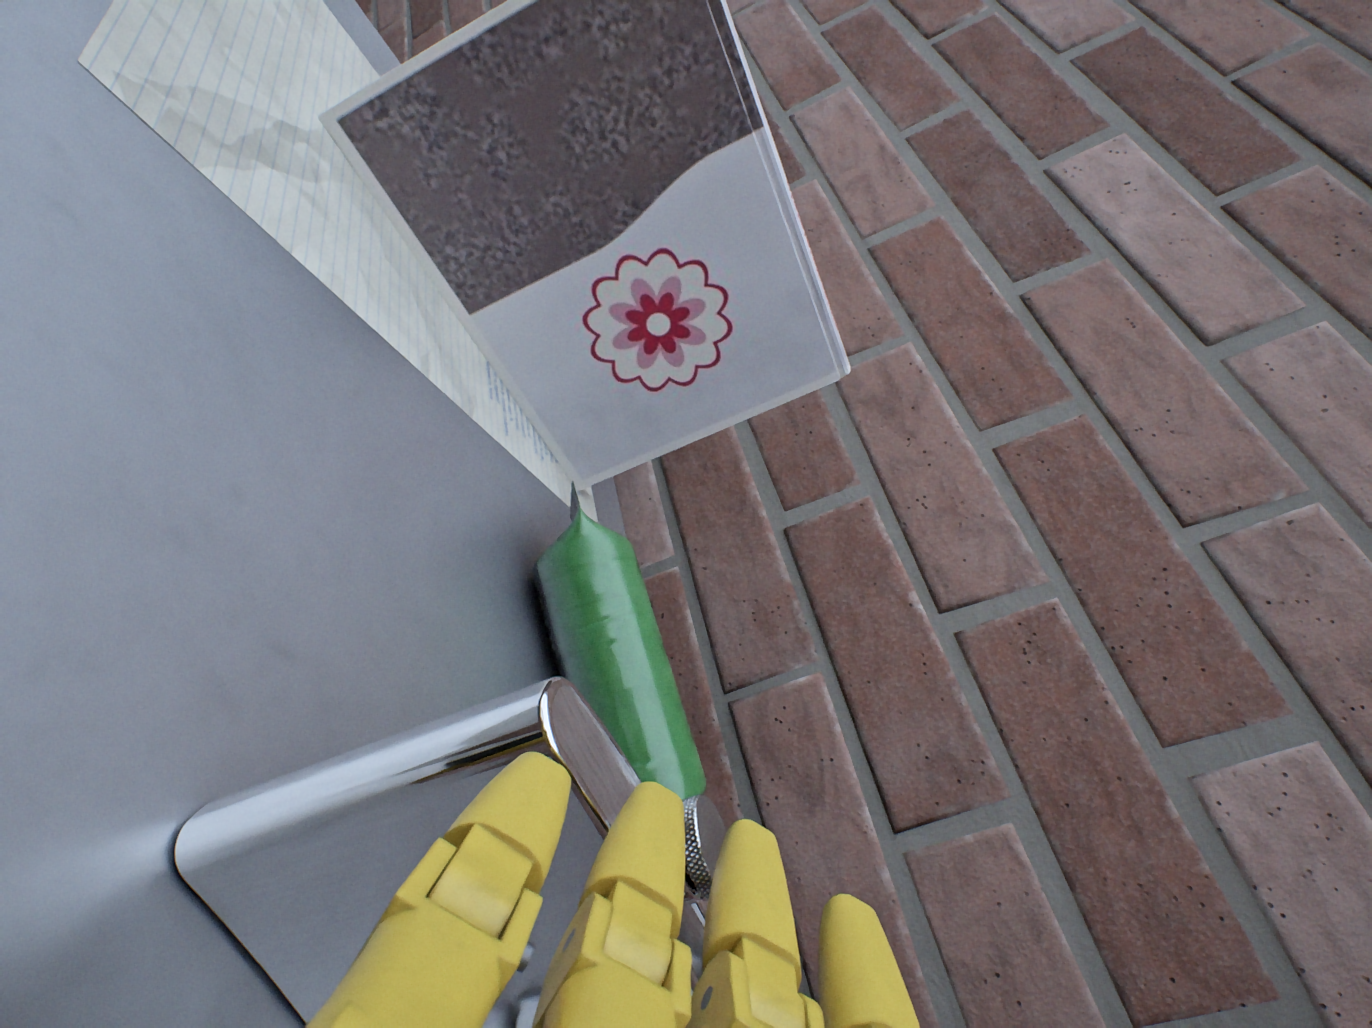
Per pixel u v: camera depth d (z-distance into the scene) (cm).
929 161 59.5
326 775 13.5
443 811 12.8
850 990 9.7
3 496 13.6
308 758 18.1
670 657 48.1
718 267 38.1
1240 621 37.0
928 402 49.3
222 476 19.0
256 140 26.7
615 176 34.8
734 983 8.3
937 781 38.8
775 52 74.4
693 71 32.2
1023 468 44.8
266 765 16.8
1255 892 32.1
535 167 34.3
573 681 31.2
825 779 41.0
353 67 38.5
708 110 33.3
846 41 70.9
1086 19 59.9
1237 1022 30.5
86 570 14.6
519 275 37.5
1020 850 36.1
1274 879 32.0
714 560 50.1
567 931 8.7
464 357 37.6
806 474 50.6
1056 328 48.1
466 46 31.0
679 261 37.7
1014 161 56.1
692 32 31.2
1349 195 44.5
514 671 29.8
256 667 17.7
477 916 7.2
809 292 39.3
